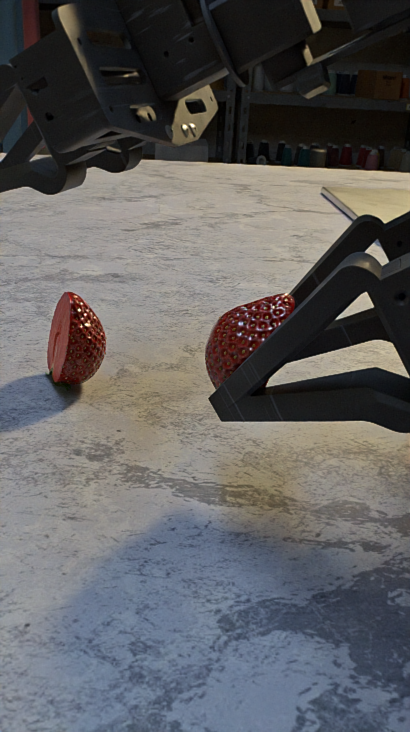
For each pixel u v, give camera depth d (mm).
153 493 262
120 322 429
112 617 203
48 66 227
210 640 197
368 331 266
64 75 227
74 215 708
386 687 185
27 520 243
